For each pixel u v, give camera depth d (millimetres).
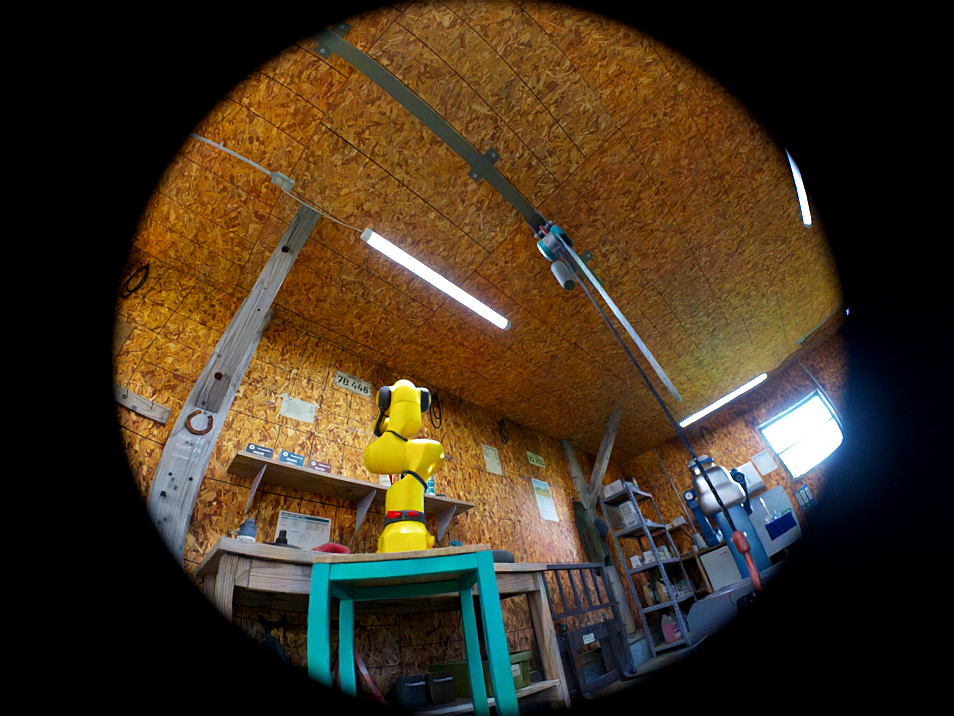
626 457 5022
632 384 3527
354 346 2538
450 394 3147
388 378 2673
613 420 3804
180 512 1134
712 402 4189
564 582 2613
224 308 1943
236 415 1630
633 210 2048
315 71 1277
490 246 2099
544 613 1439
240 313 1556
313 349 2296
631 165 1829
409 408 1115
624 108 1590
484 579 651
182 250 1747
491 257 2159
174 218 1599
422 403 1281
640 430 4400
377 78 1198
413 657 1467
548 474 3521
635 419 4137
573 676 1759
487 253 2132
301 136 1476
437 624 1678
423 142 1604
